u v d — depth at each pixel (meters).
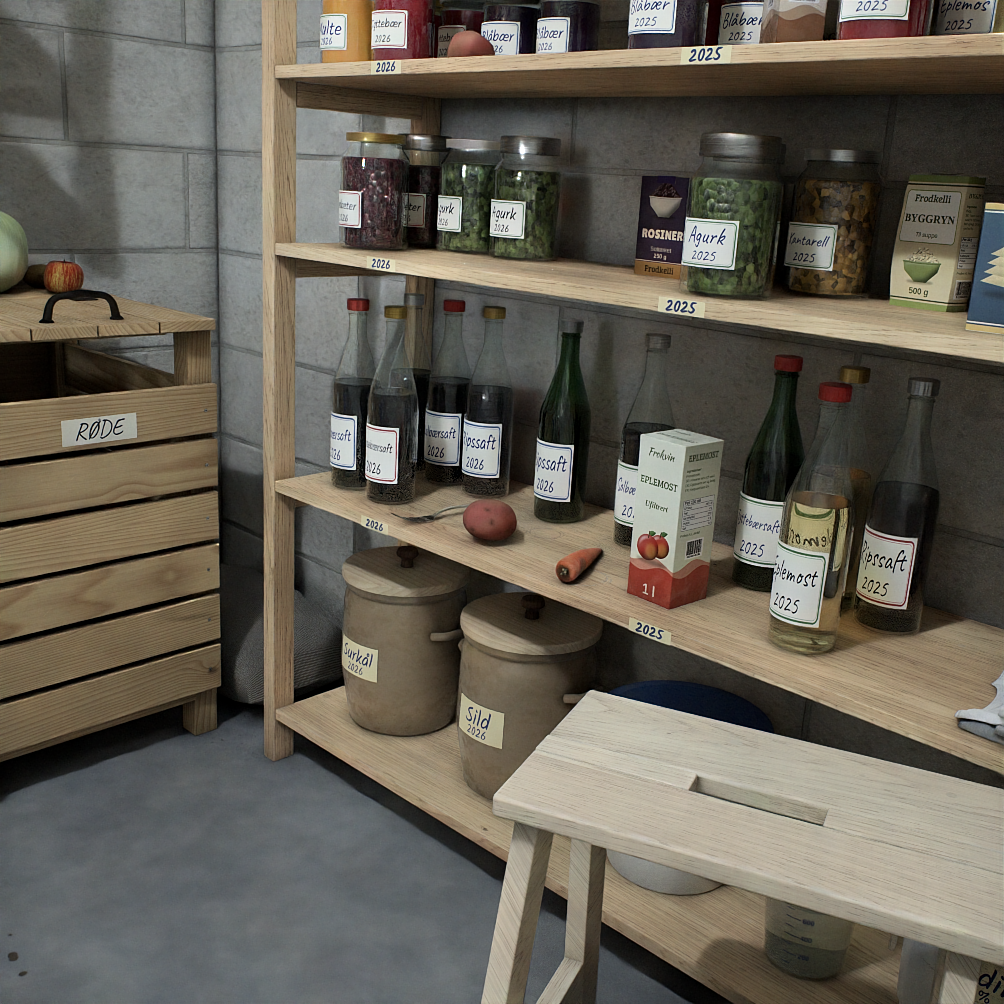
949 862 0.854
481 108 1.794
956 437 1.341
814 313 1.111
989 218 1.012
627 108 1.598
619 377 1.685
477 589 1.983
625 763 0.973
